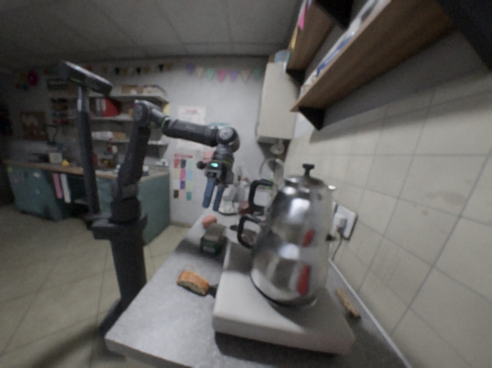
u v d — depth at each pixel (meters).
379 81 0.364
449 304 0.182
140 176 0.681
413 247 0.242
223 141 0.416
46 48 1.580
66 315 0.863
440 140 0.219
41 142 2.320
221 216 0.787
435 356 0.184
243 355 0.225
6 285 0.968
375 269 0.312
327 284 0.387
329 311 0.251
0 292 0.913
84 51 1.637
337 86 0.449
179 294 0.325
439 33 0.216
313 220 0.227
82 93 0.568
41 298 0.932
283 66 0.992
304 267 0.232
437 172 0.220
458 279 0.177
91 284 1.108
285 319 0.234
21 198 1.848
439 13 0.187
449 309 0.180
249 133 1.798
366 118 0.395
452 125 0.204
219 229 0.531
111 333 0.231
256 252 0.296
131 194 0.703
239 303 0.258
